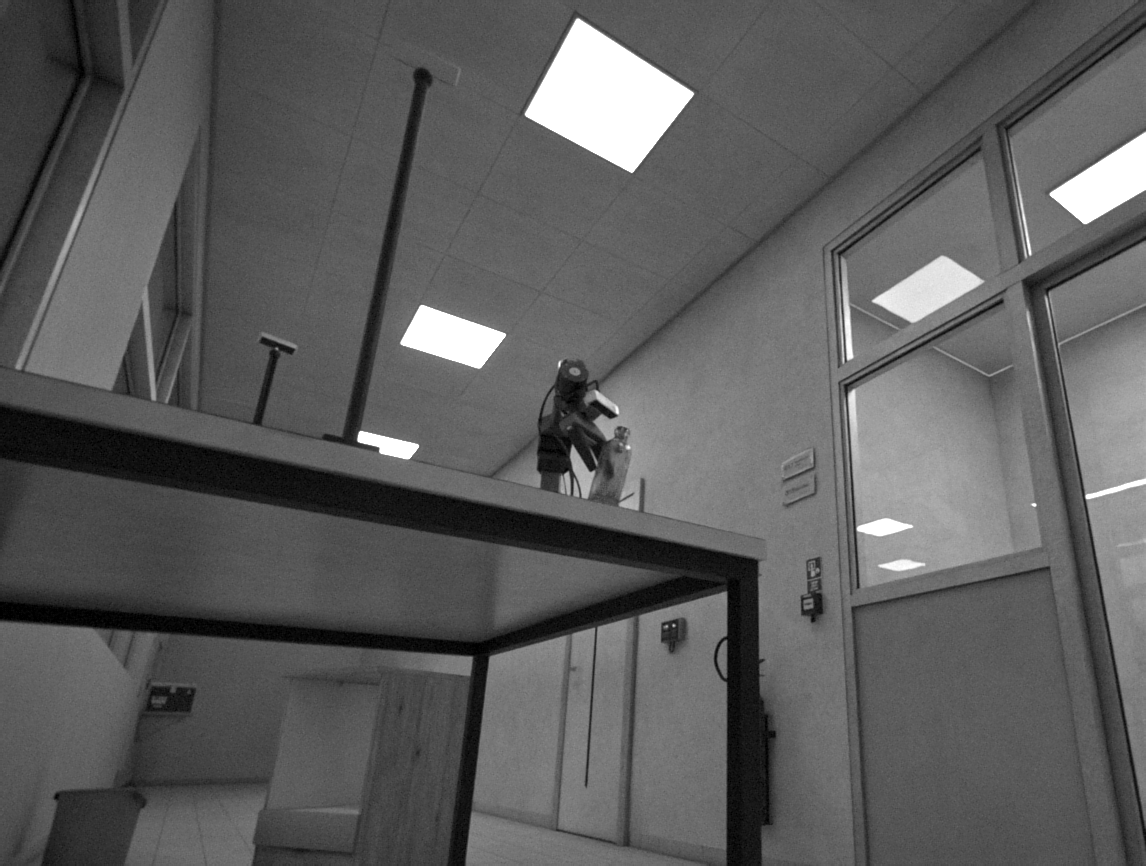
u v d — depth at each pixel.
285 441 0.742
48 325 1.735
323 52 2.905
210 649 10.350
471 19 2.773
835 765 2.749
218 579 1.264
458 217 3.813
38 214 1.703
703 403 4.156
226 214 3.792
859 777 2.646
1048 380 2.407
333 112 3.181
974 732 2.315
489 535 0.867
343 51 2.901
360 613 1.588
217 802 6.768
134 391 3.459
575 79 3.019
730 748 1.032
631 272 4.255
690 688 3.666
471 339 4.953
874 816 2.573
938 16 2.760
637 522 0.992
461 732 3.290
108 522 0.941
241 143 3.345
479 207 3.741
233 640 10.546
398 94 3.092
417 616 1.624
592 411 1.462
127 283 2.428
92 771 4.916
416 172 3.513
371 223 3.857
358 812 2.927
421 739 3.075
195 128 2.928
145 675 7.481
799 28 2.807
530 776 5.093
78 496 0.843
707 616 3.673
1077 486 2.245
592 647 4.658
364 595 1.397
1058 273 2.460
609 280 4.328
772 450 3.505
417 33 2.827
